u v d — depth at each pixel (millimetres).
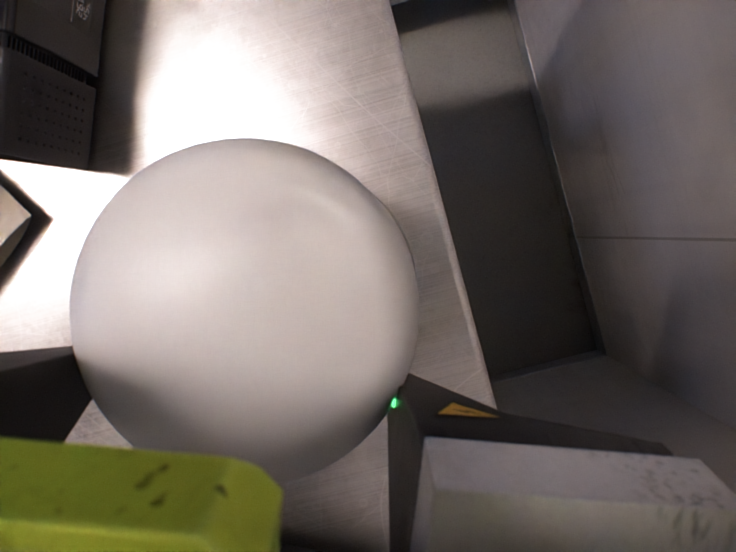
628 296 930
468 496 63
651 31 643
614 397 902
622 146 801
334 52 284
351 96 284
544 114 1111
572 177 1050
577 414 875
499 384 1129
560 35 921
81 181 294
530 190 1164
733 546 64
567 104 974
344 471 295
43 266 298
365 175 286
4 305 300
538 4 983
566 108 984
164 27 288
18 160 291
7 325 301
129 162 292
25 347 301
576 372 1074
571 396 958
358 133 285
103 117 292
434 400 99
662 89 654
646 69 677
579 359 1140
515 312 1179
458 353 288
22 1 227
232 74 287
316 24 283
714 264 643
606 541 64
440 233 285
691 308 725
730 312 636
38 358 105
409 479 82
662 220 740
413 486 78
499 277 1177
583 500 63
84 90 278
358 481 294
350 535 296
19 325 300
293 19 284
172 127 290
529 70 1125
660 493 65
